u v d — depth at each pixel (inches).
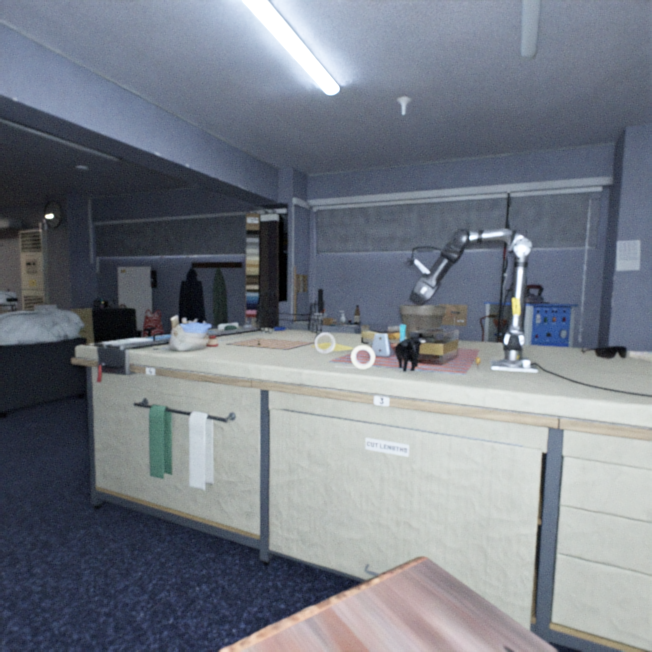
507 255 148.26
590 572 47.36
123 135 100.18
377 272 168.14
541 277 144.43
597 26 74.03
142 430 74.80
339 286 175.30
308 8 70.68
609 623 46.98
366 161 154.00
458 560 52.69
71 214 219.19
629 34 76.13
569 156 135.71
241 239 190.89
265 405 63.66
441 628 19.91
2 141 139.58
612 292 122.66
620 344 122.73
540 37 77.51
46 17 74.34
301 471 61.14
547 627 49.70
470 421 51.51
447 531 52.97
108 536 73.23
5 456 106.35
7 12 73.16
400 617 20.54
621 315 122.09
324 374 57.88
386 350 69.79
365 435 56.59
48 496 86.67
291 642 18.97
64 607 56.94
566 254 140.86
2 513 79.94
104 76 93.94
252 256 169.03
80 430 126.37
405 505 55.02
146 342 78.51
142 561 66.75
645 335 120.11
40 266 227.34
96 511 81.26
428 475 53.45
